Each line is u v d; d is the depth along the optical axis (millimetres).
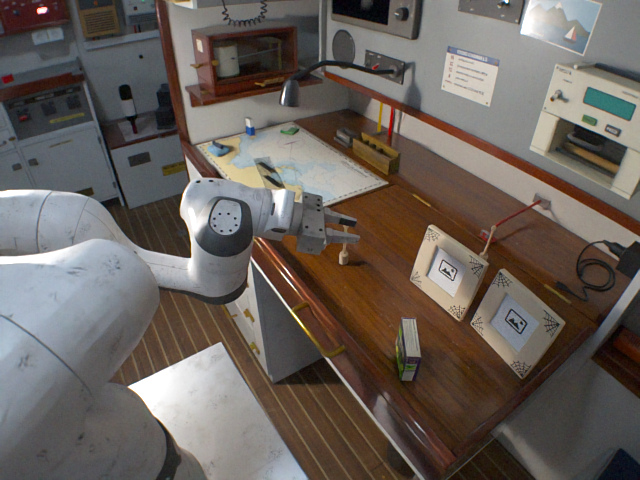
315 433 1350
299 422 1383
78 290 279
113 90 2428
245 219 581
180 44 1170
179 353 1606
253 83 1198
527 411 1146
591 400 923
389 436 671
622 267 706
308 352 1521
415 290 823
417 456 601
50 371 242
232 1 1006
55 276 280
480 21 753
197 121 1349
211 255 552
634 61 536
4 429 207
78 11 1971
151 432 373
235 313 1575
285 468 526
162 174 2458
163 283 618
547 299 802
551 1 613
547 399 1060
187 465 473
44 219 482
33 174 2047
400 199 1105
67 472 263
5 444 206
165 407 593
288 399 1456
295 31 1169
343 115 1619
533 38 672
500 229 1001
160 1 1059
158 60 2486
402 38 957
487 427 556
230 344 1652
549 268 881
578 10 580
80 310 273
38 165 2039
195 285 626
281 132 1460
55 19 1878
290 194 600
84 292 281
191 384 629
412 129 1406
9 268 284
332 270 869
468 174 1234
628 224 632
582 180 692
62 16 1891
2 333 236
